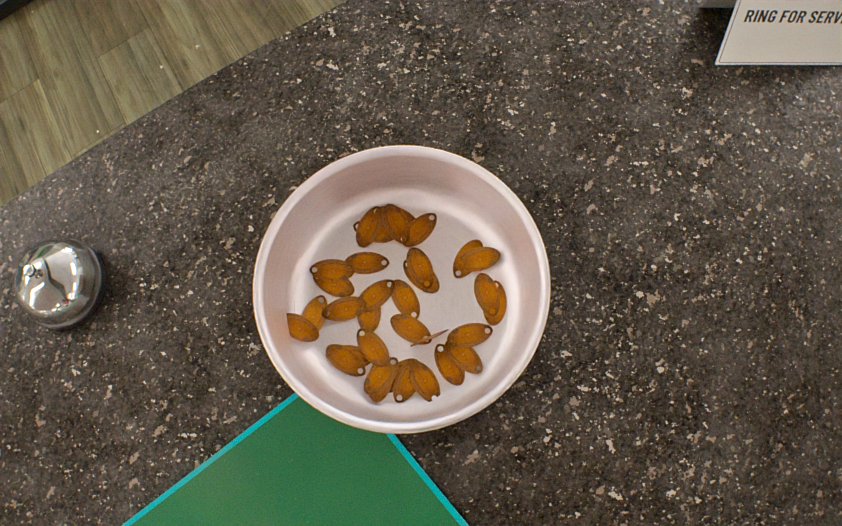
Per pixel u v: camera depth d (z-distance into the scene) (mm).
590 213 541
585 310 521
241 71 589
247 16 1675
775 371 502
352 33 594
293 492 491
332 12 601
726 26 584
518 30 588
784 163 547
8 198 1573
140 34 1679
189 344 526
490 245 527
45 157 1597
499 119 566
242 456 499
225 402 513
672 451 490
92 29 1694
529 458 494
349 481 492
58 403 517
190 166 566
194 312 533
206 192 559
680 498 481
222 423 509
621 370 508
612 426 497
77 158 574
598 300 523
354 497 489
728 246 530
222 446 504
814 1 508
